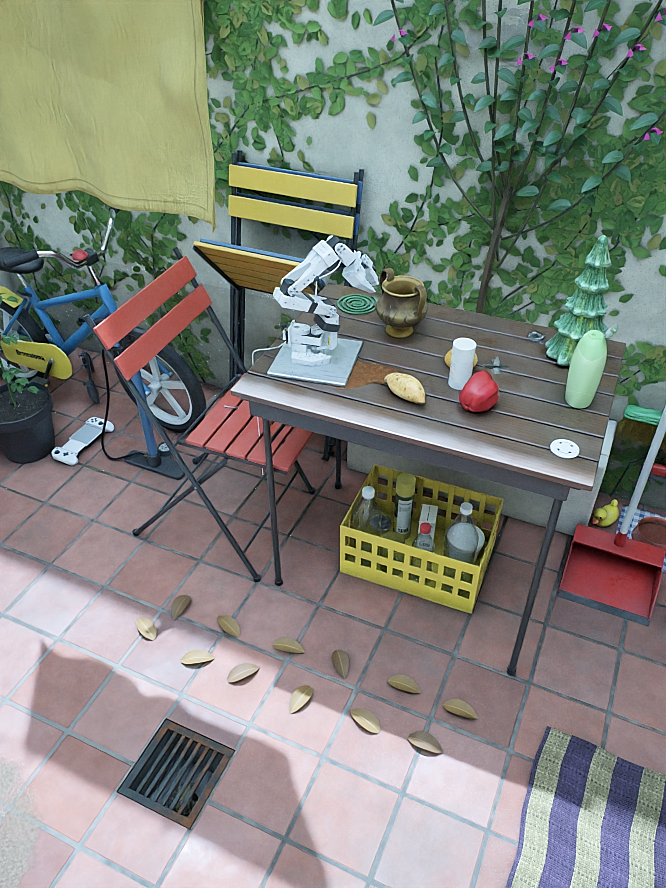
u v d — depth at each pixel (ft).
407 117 6.390
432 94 6.186
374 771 5.586
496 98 5.796
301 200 7.327
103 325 5.787
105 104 4.222
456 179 6.518
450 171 6.343
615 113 5.692
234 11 6.455
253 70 6.710
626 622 6.617
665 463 7.355
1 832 5.263
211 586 6.963
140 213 8.308
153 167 4.390
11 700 6.063
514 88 5.873
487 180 6.400
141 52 3.999
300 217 7.123
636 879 4.983
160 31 3.893
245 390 5.387
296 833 5.244
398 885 4.982
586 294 5.288
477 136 6.226
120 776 5.569
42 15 4.147
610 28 5.368
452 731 5.829
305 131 6.869
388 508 7.593
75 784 5.525
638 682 6.152
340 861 5.100
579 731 5.822
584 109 5.752
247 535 7.464
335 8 6.079
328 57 6.369
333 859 5.110
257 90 6.808
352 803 5.403
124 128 4.277
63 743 5.774
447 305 7.314
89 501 7.858
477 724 5.873
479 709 5.973
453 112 6.178
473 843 5.185
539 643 6.453
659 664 6.283
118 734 5.828
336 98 6.556
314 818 5.323
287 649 6.369
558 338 5.593
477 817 5.321
